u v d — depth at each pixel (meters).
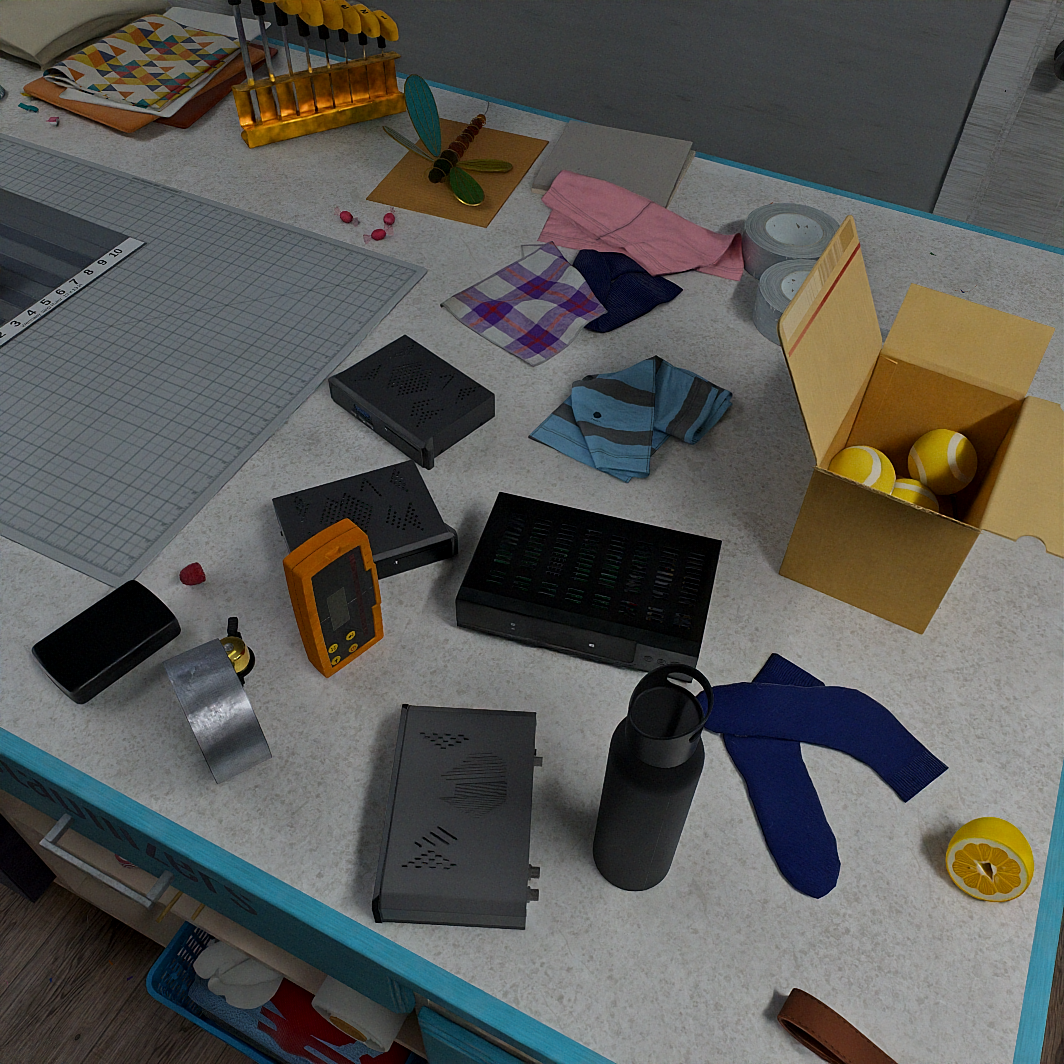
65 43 1.651
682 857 0.825
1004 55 1.746
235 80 1.661
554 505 1.006
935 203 1.993
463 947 0.774
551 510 1.002
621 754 0.676
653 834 0.719
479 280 1.334
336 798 0.852
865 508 0.902
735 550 1.040
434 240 1.392
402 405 1.117
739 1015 0.747
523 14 2.115
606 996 0.753
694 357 1.241
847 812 0.854
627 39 2.050
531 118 1.622
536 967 0.766
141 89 1.578
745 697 0.909
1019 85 1.781
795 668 0.938
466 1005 0.747
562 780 0.867
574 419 1.159
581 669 0.941
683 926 0.788
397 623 0.970
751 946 0.780
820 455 0.897
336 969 0.927
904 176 1.984
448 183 1.483
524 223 1.424
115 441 1.118
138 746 0.879
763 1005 0.752
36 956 1.617
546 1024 0.740
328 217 1.423
